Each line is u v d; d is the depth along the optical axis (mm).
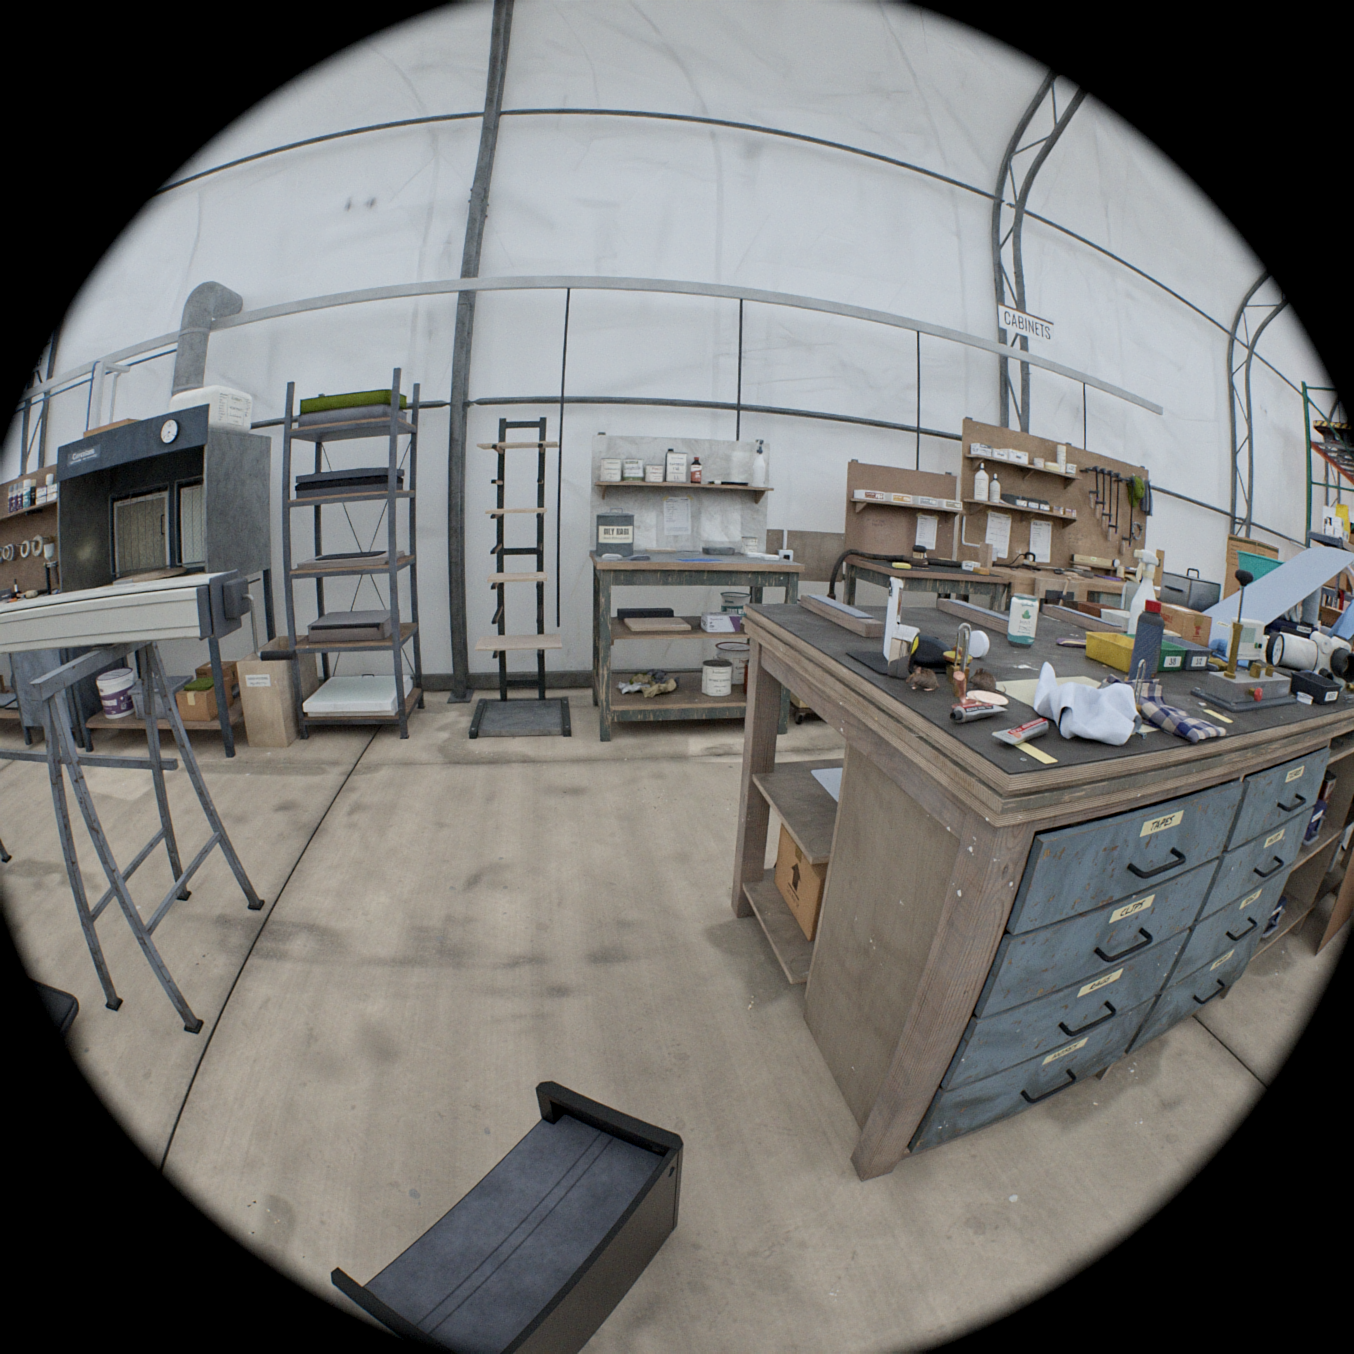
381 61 2197
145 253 2525
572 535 3866
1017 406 3943
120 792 2146
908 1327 565
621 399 3570
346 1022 1279
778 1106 1162
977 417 4122
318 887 1818
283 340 3112
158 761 1431
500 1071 1224
